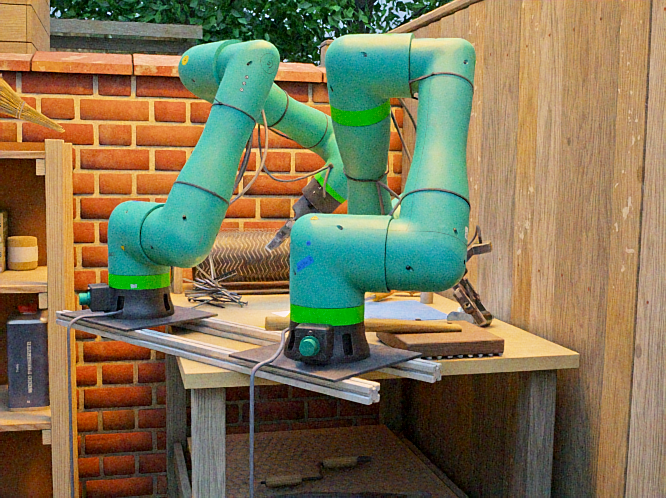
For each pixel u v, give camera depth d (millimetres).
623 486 1535
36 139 2457
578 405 1693
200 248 1639
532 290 1878
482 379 2155
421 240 1360
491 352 1623
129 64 2479
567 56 1722
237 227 2640
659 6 1420
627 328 1522
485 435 2145
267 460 2317
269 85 1743
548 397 1713
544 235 1829
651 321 1458
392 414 2667
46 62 2418
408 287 1391
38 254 2430
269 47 1731
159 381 2628
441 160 1430
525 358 1633
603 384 1600
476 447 2190
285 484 2103
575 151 1704
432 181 1407
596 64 1616
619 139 1540
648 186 1459
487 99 2102
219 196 1658
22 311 2185
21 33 2622
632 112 1499
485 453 2146
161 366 2625
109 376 2587
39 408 2199
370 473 2232
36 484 2498
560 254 1761
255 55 1717
